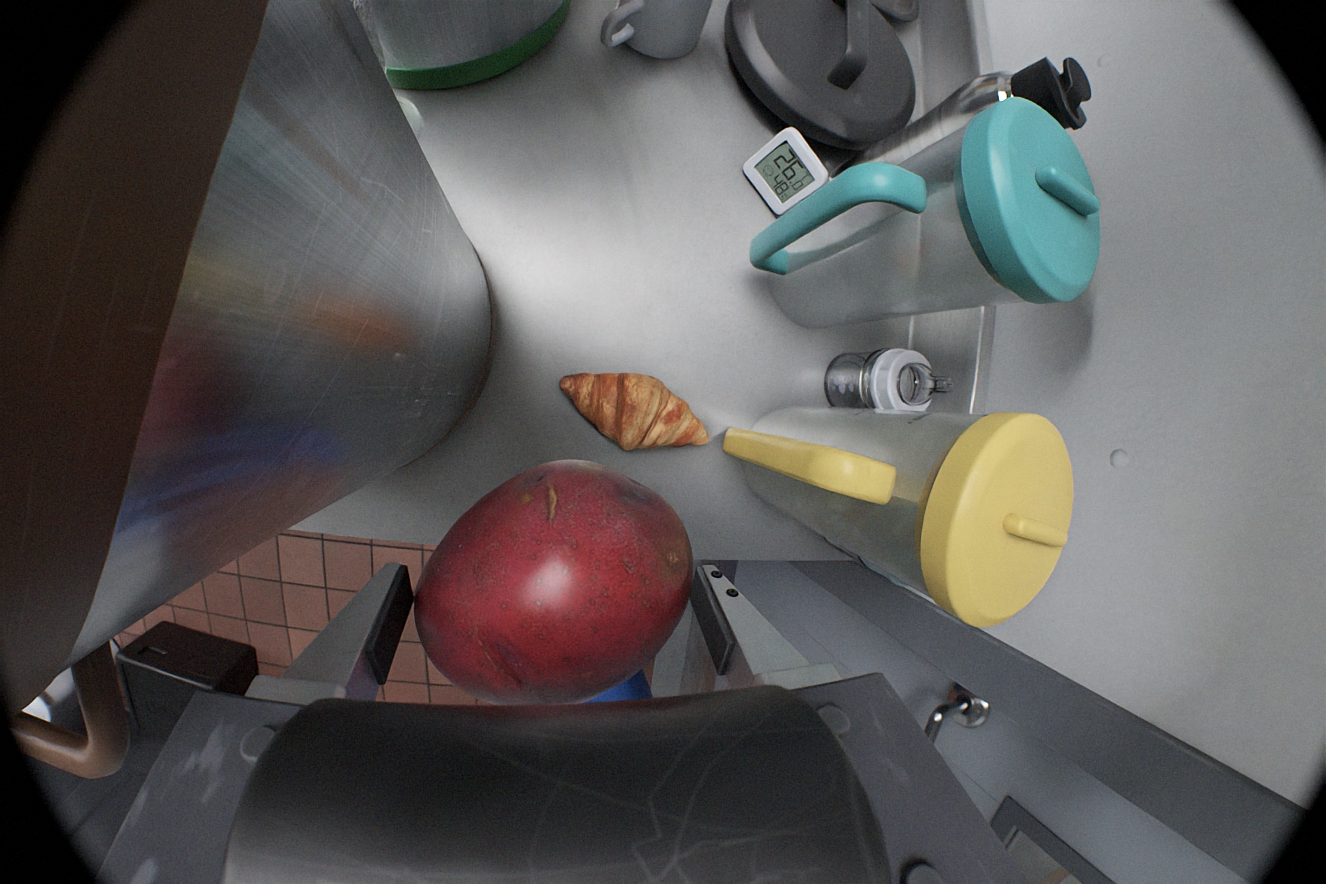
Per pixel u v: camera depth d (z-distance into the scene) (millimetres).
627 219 351
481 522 109
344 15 57
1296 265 122
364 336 104
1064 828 290
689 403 394
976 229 178
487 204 317
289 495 103
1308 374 124
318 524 315
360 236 85
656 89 336
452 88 287
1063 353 308
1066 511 199
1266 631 138
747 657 100
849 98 337
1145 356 237
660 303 372
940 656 395
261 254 52
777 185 361
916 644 429
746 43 308
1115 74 214
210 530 68
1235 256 162
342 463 131
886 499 223
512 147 313
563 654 96
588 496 112
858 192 203
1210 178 166
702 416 399
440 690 1241
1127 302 248
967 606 185
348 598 1119
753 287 393
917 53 404
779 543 444
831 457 219
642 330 371
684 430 368
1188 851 171
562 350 355
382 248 99
